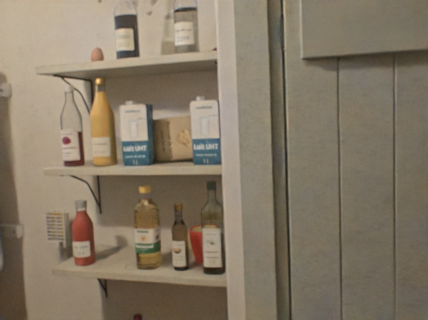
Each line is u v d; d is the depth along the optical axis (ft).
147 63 4.091
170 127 4.480
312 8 2.402
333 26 2.387
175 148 4.488
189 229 4.658
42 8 5.357
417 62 2.370
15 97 5.604
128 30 4.245
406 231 2.474
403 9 2.299
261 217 2.723
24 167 5.680
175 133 4.474
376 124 2.451
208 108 4.054
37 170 5.628
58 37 5.337
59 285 5.721
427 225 2.445
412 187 2.443
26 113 5.583
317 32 2.409
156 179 5.169
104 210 5.412
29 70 5.503
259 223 2.731
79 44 5.267
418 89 2.383
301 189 2.584
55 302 5.768
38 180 5.640
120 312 5.503
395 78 2.406
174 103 5.005
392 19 2.316
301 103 2.533
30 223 5.747
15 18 5.480
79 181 5.469
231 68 2.790
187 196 5.081
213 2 4.755
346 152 2.504
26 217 5.754
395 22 2.314
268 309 2.774
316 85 2.503
